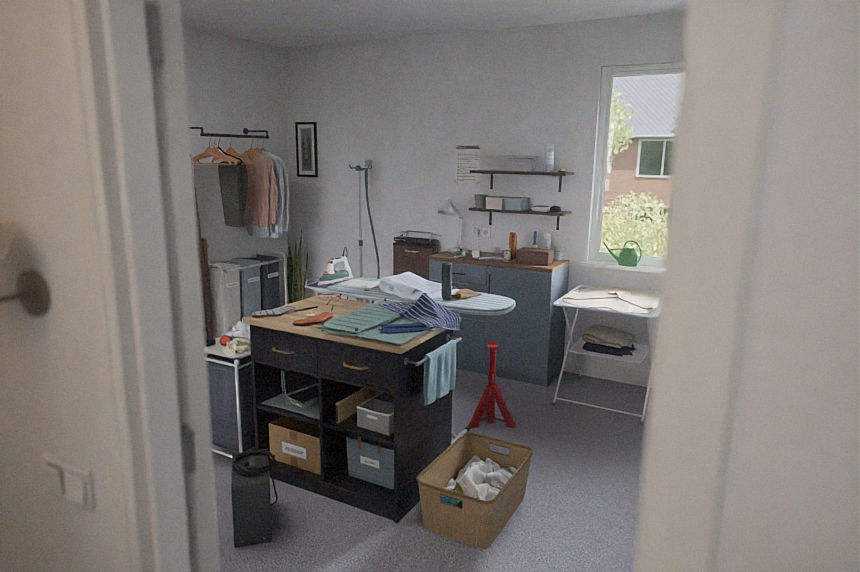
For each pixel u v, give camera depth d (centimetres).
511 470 307.7
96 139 98.2
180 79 110.1
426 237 521.8
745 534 60.8
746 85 52.9
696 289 57.8
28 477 129.8
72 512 123.7
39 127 105.6
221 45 497.2
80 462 118.9
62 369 116.1
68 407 117.5
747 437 59.0
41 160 107.1
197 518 126.7
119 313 104.6
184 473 121.9
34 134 106.7
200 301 119.4
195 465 123.3
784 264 54.9
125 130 100.6
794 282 54.8
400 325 284.7
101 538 120.1
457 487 293.9
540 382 450.6
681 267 58.7
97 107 97.4
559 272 442.7
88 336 110.0
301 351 292.3
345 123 541.0
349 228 559.8
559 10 398.6
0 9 104.6
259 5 395.4
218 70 497.2
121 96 99.4
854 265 52.4
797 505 58.0
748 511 60.3
